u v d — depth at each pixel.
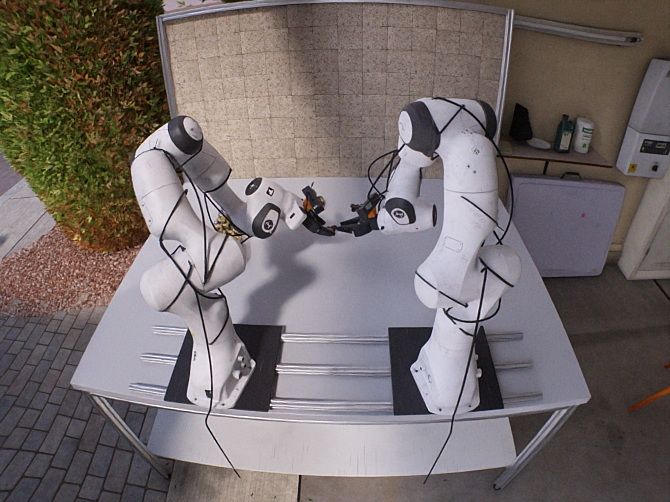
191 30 1.501
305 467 1.398
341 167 1.923
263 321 1.220
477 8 1.375
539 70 1.849
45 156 2.007
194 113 1.758
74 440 1.613
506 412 0.954
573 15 1.628
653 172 1.995
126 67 2.069
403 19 1.463
